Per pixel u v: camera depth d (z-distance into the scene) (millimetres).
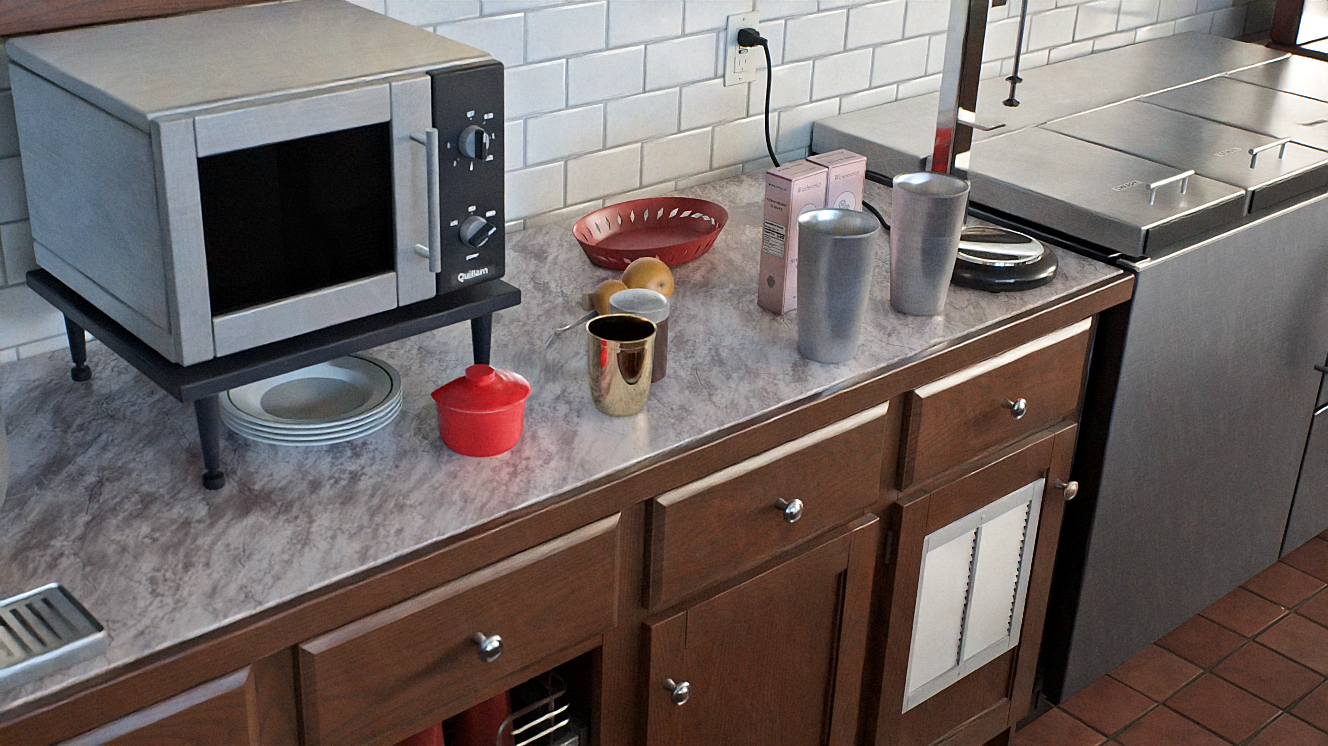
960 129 2252
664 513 1828
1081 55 3225
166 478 1669
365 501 1644
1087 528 2529
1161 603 2807
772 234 2092
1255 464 2872
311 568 1527
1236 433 2769
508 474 1707
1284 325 2746
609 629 1843
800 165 2092
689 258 2273
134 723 1431
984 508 2326
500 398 1704
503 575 1683
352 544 1569
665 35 2439
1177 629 3117
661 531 1838
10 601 1421
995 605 2466
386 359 1951
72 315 1728
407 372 1921
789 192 2049
